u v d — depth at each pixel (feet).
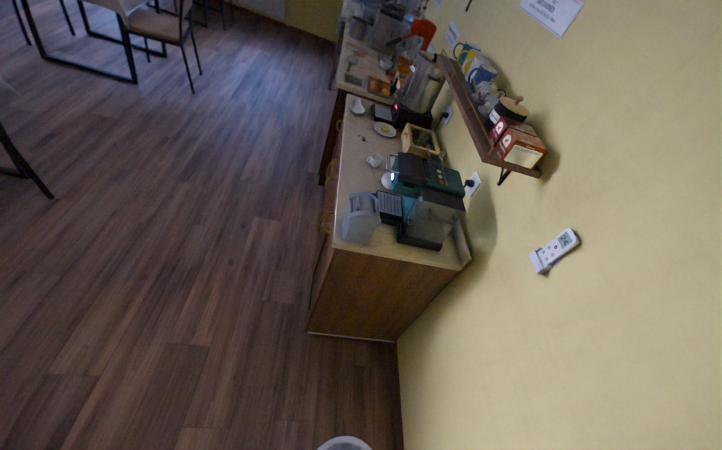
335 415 5.117
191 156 7.809
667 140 2.166
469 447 3.462
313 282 5.991
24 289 4.845
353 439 4.073
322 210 7.130
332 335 5.672
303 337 5.783
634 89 2.468
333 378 5.485
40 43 8.088
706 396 1.726
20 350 4.366
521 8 4.215
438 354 4.491
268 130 9.589
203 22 12.923
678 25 2.261
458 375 3.924
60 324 4.706
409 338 5.552
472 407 3.545
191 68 10.399
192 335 5.183
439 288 4.584
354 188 4.502
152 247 5.940
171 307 5.358
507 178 3.777
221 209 7.057
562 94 3.187
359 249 3.812
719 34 2.009
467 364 3.794
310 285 6.552
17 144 6.426
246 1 14.303
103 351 4.661
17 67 7.809
